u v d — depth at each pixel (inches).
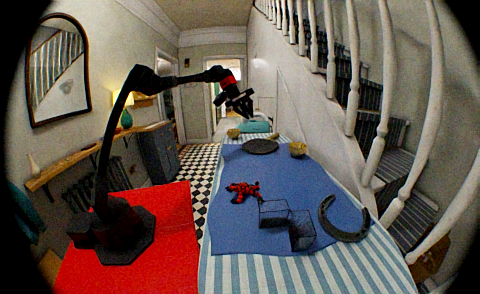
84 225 5.78
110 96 33.30
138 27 37.58
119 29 26.95
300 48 20.05
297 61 21.79
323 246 6.33
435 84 2.81
